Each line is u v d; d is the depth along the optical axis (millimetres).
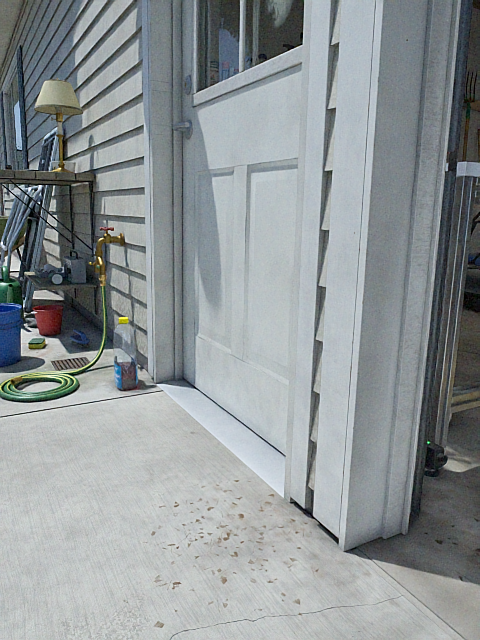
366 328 938
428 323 988
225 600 899
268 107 1339
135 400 1831
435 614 877
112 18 2116
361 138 886
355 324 943
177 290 1960
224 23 3498
